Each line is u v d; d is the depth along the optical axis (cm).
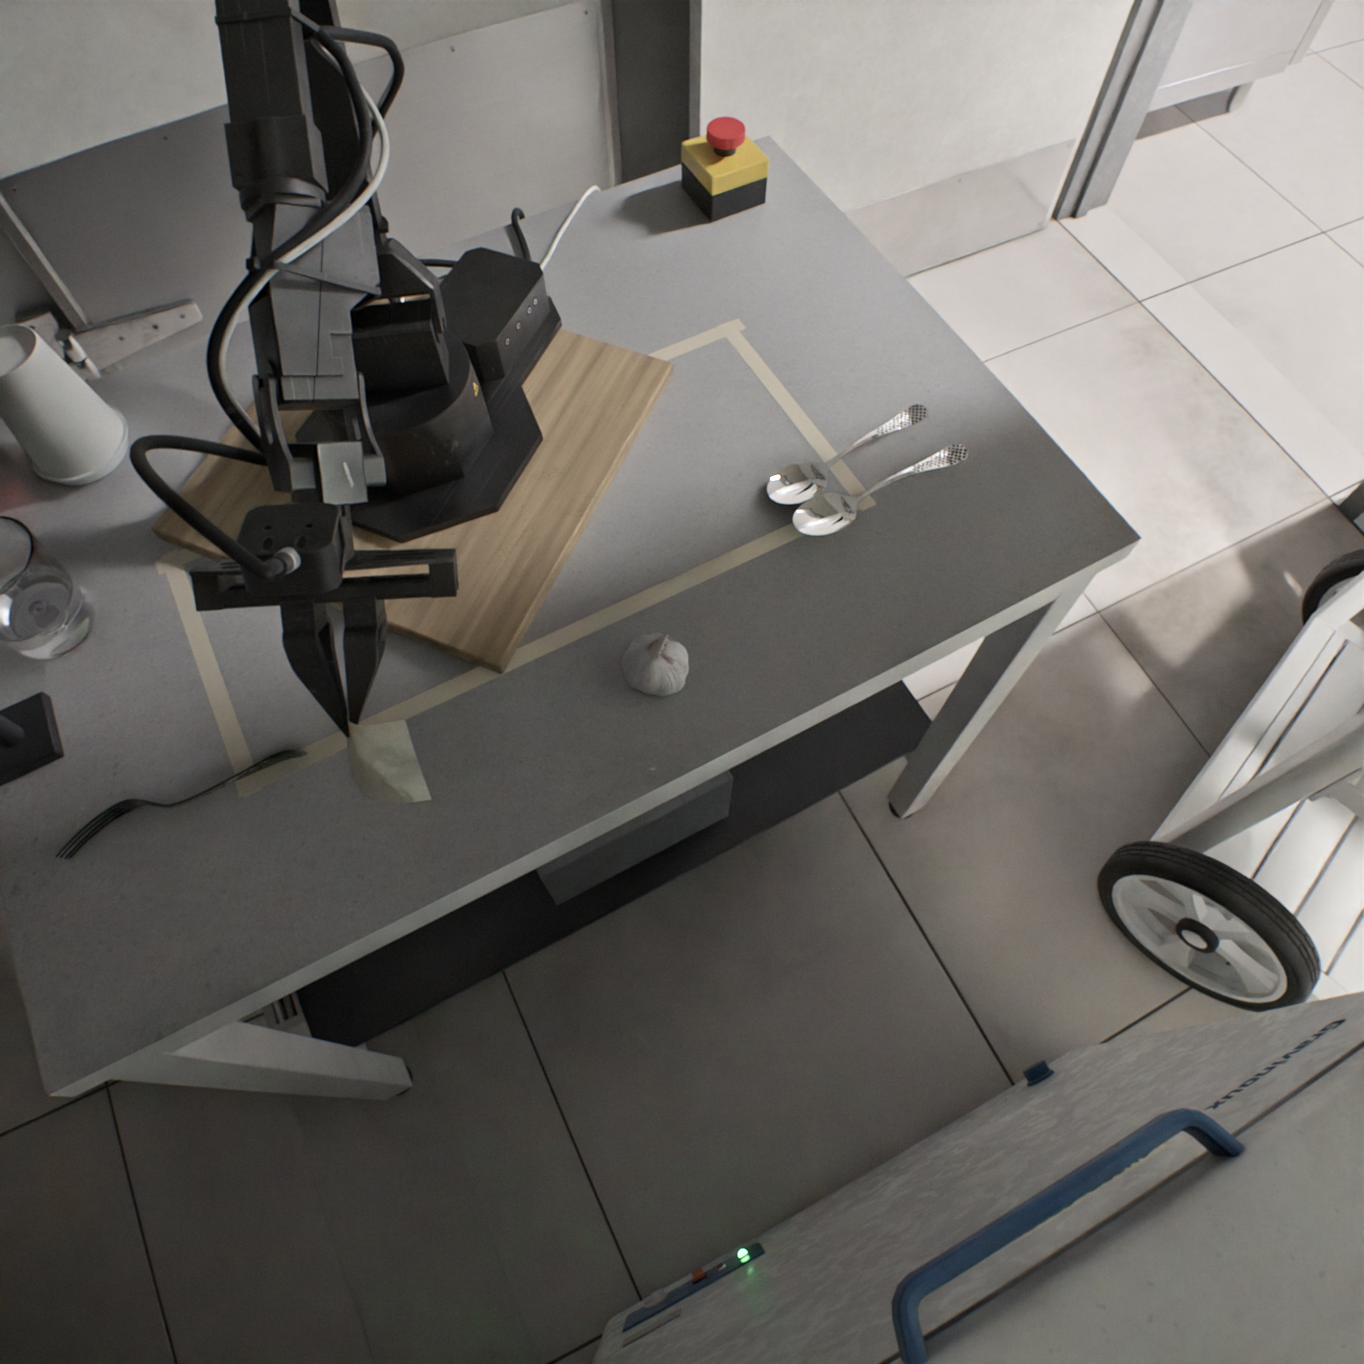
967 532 78.5
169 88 127.2
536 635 74.1
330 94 58.4
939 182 181.6
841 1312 66.3
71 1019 61.0
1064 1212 61.2
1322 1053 62.6
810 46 143.0
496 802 68.0
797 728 73.5
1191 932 123.8
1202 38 197.6
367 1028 112.2
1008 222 201.6
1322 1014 72.2
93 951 63.1
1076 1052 124.5
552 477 79.0
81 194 133.1
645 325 89.2
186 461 82.1
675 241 94.5
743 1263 104.1
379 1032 112.1
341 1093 109.2
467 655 71.8
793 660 73.1
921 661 75.3
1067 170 195.8
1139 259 206.3
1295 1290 48.6
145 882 65.3
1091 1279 49.2
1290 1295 48.5
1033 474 81.2
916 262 199.2
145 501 80.2
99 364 155.7
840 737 129.2
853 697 74.1
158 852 66.3
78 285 144.2
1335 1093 53.6
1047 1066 119.1
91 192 133.6
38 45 115.0
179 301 154.5
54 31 114.6
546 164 166.2
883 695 132.0
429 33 137.9
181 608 75.3
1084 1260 50.2
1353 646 146.3
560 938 117.3
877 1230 86.1
